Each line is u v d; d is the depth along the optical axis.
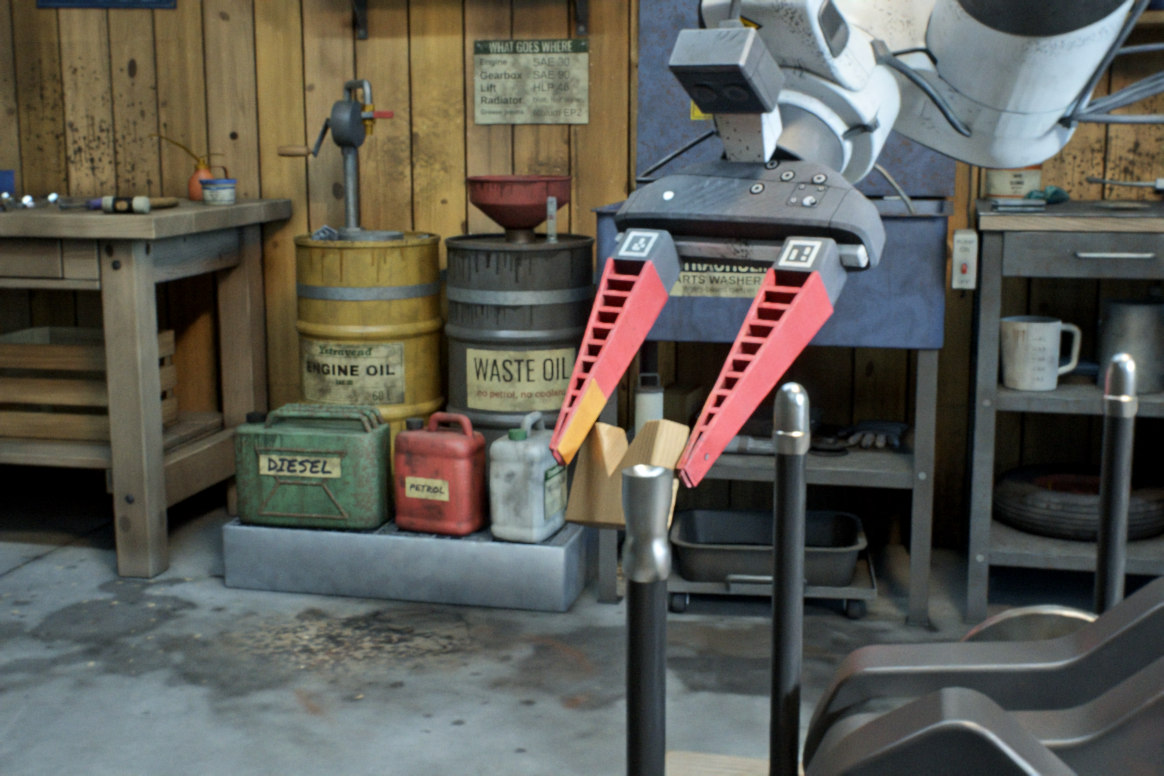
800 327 0.723
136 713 2.789
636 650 0.337
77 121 4.209
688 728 2.714
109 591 3.508
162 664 3.039
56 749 2.631
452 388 3.653
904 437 3.557
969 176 3.595
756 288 3.203
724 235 0.777
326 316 3.625
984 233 3.130
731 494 3.954
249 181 4.119
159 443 3.608
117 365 3.520
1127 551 3.228
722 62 0.726
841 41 0.776
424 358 3.700
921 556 3.229
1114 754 0.374
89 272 3.485
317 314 3.639
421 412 3.700
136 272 3.475
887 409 3.823
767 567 3.300
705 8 0.782
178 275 3.707
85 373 4.075
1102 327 3.266
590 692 2.885
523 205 3.529
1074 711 0.393
